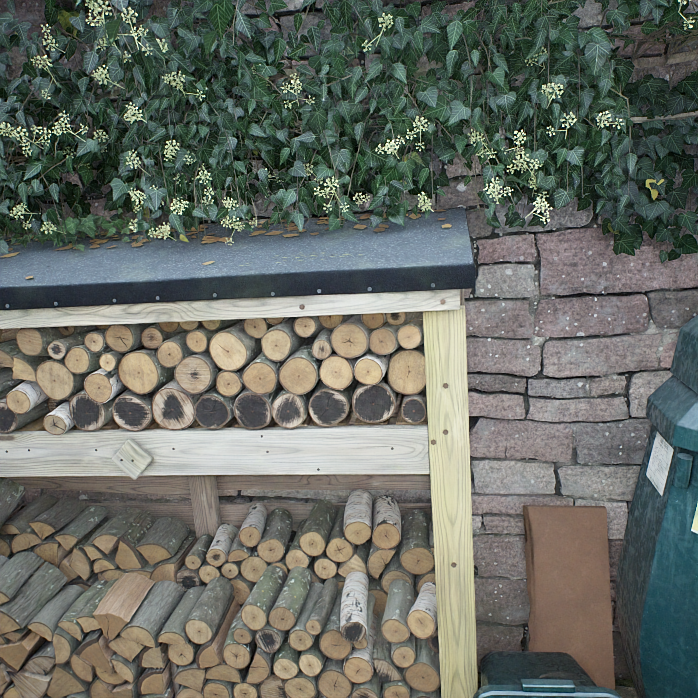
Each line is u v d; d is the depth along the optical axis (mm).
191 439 1824
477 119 1629
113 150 1990
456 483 1738
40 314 1763
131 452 1836
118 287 1692
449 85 1837
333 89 1863
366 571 2146
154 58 1783
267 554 2166
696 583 1568
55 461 1904
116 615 1999
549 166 1882
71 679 2092
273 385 1733
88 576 2295
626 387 2163
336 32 1730
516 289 2115
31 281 1766
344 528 2102
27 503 2544
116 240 2126
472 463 2280
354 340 1686
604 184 1817
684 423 1554
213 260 1789
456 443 1710
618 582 1910
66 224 2052
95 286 1701
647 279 2051
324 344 1692
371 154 1813
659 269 2040
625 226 1964
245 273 1644
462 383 1667
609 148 1802
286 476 2338
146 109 1808
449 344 1647
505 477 2274
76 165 2145
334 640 1914
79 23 1772
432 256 1625
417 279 1577
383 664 1914
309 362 1711
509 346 2161
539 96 1660
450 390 1677
